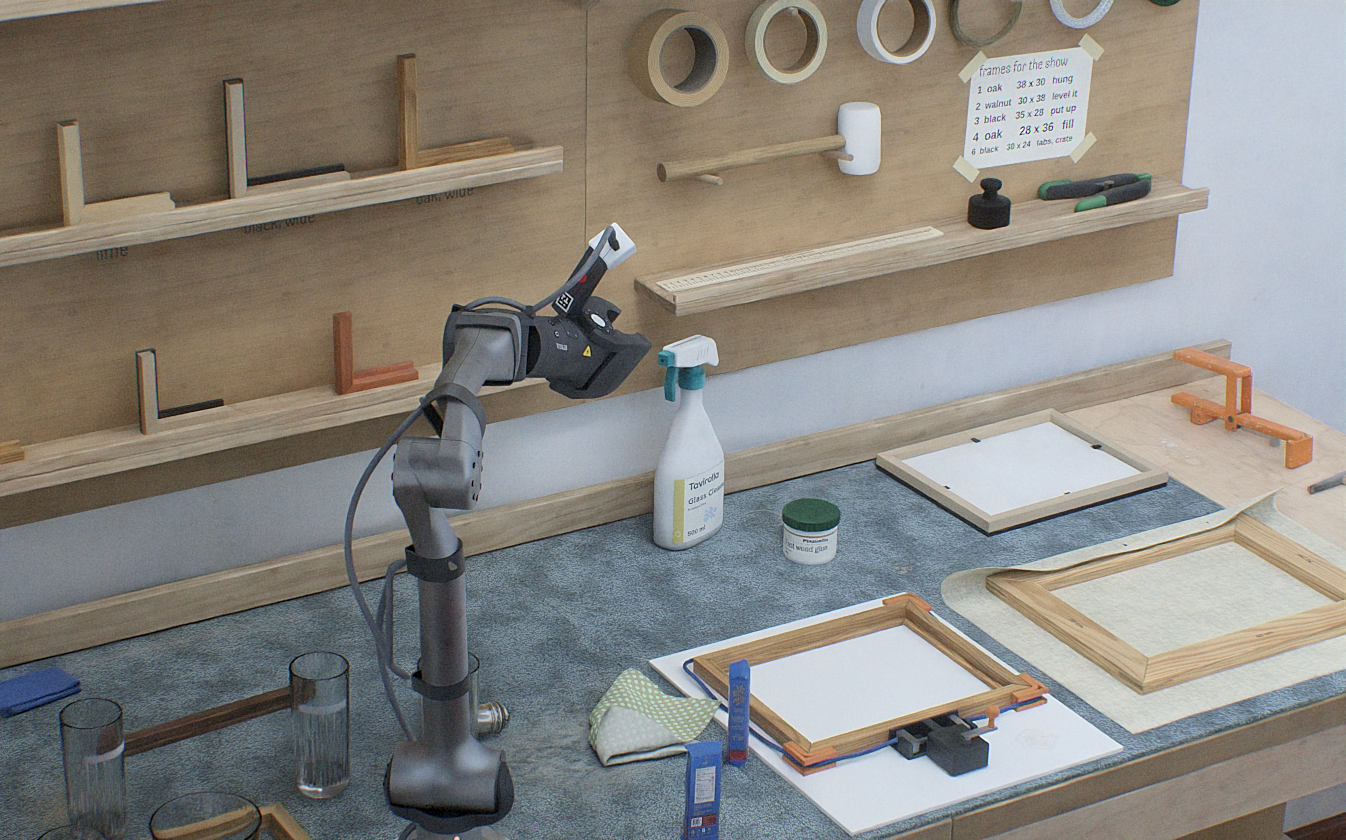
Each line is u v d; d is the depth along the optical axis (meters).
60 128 3.071
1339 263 4.254
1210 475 3.832
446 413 2.684
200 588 3.377
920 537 3.641
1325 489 3.800
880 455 3.814
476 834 2.863
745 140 3.588
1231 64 3.997
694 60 3.505
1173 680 3.297
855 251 3.665
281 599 3.441
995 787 3.081
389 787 2.842
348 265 3.355
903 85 3.687
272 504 3.440
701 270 3.601
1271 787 3.301
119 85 3.126
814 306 3.741
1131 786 3.172
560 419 3.616
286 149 3.259
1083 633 3.376
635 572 3.534
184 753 3.117
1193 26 3.910
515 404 3.550
